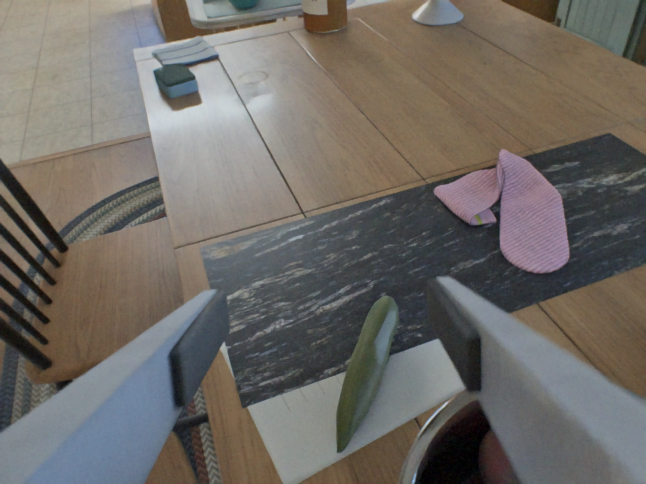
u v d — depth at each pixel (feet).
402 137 2.848
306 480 1.468
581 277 1.978
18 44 11.929
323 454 1.522
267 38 4.140
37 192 7.181
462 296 0.286
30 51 11.514
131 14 13.046
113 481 0.177
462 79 3.345
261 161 2.759
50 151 8.028
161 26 10.108
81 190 7.144
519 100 3.081
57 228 6.528
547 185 2.349
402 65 3.572
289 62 3.742
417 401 1.632
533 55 3.556
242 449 1.551
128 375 0.197
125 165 7.562
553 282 1.968
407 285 2.008
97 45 11.498
